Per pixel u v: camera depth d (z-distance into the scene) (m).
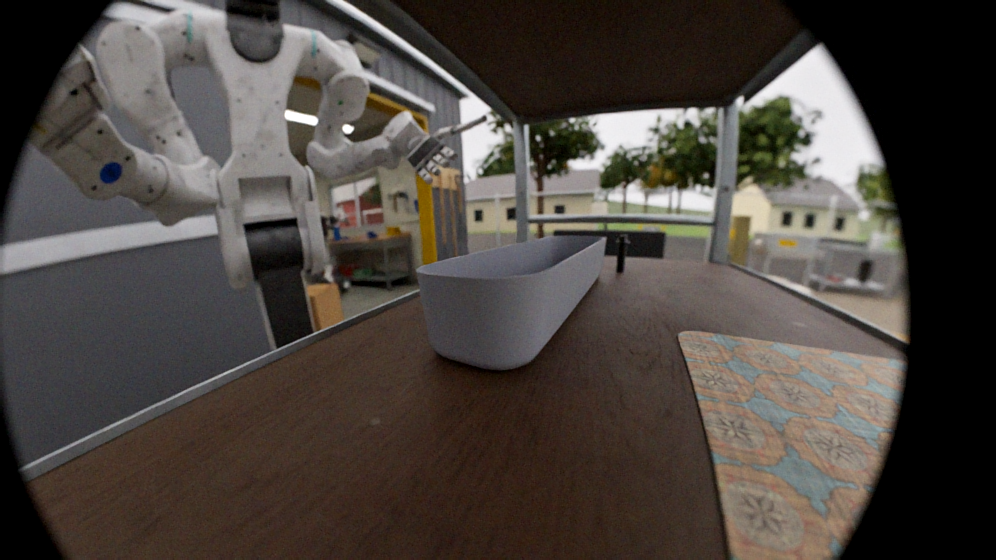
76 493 0.080
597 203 5.119
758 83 0.338
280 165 0.510
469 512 0.093
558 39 0.333
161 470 0.104
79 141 0.168
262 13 0.393
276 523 0.087
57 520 0.065
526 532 0.083
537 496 0.096
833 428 0.088
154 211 0.353
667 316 0.259
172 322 1.270
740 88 0.380
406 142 0.557
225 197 0.461
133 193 0.288
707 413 0.121
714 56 0.306
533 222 0.779
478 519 0.090
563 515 0.087
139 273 1.102
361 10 0.236
